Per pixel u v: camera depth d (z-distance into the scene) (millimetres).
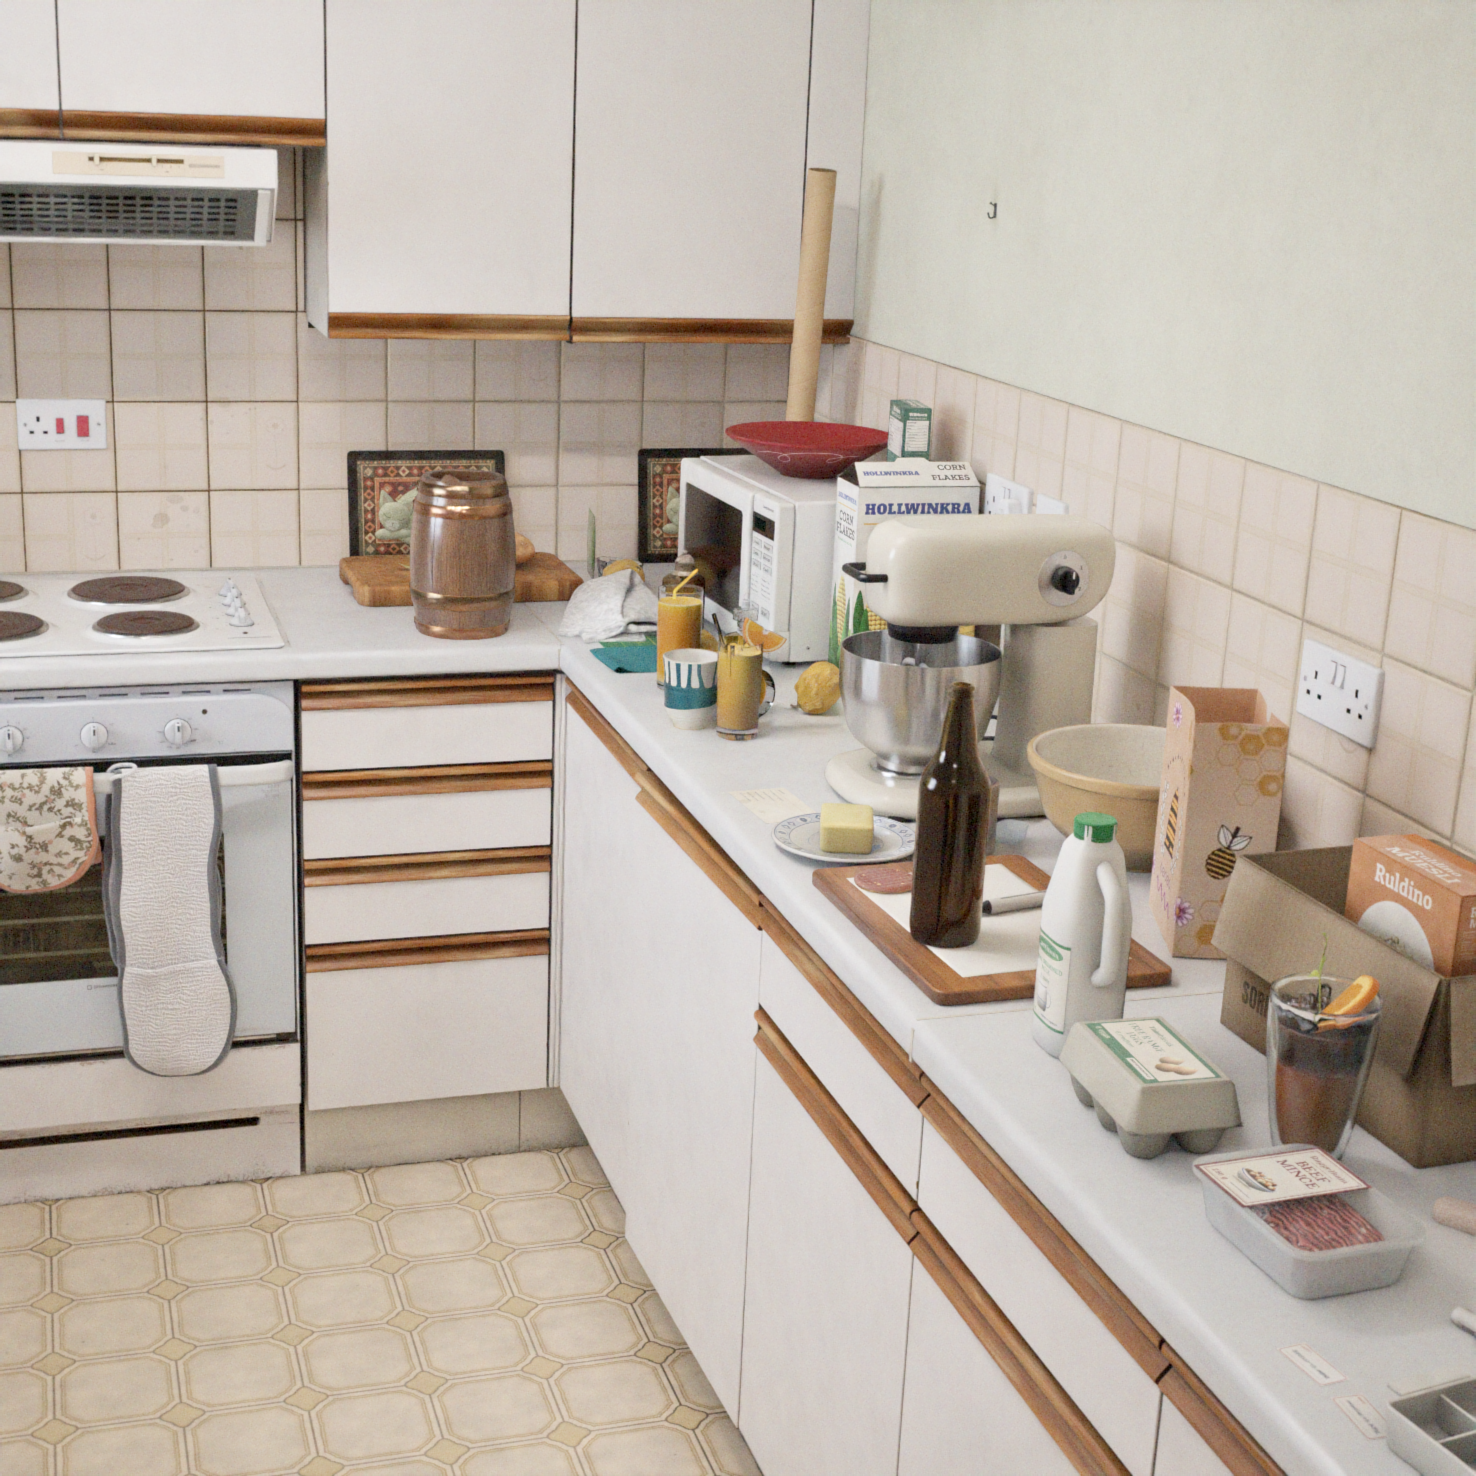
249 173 3203
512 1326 3174
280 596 3649
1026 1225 1847
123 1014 3307
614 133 3518
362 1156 3612
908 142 3458
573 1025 3511
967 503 3192
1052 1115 1860
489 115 3451
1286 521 2437
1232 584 2558
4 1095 3353
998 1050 1985
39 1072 3359
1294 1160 1691
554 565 3813
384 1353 3091
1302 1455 1413
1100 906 1930
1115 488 2829
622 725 3043
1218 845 2191
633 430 3985
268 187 3216
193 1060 3359
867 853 2472
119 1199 3487
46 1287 3222
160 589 3563
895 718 2603
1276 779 2168
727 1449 2903
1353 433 2316
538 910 3532
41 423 3663
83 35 3241
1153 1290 1603
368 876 3428
